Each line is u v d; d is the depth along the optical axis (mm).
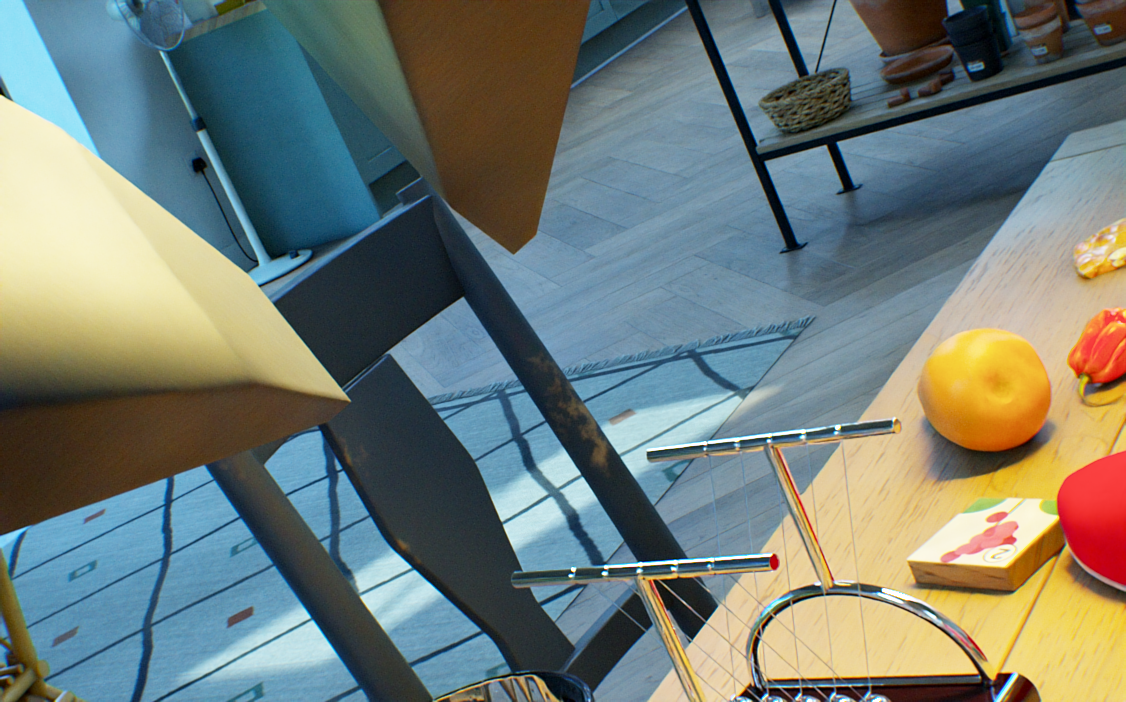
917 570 900
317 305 1351
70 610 3982
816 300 3955
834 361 3561
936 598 884
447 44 62
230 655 3360
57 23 6505
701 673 909
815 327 3792
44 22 6457
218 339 81
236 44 6707
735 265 4452
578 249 5237
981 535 894
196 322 81
